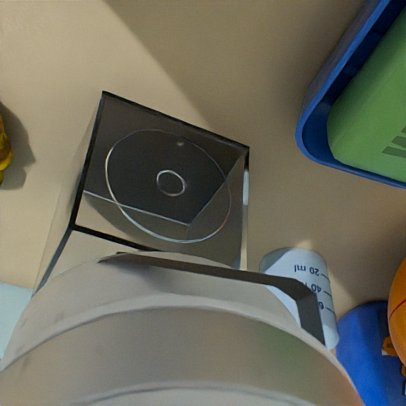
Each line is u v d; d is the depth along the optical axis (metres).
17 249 0.372
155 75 0.249
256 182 0.304
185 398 0.069
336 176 0.296
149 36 0.233
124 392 0.072
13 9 0.226
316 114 0.252
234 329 0.086
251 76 0.246
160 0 0.219
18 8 0.225
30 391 0.078
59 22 0.230
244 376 0.076
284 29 0.227
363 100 0.213
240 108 0.262
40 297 0.131
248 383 0.074
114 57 0.242
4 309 0.405
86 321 0.090
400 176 0.235
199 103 0.261
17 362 0.089
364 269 0.368
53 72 0.251
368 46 0.226
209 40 0.233
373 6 0.195
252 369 0.078
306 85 0.249
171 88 0.254
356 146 0.223
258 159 0.289
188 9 0.222
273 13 0.221
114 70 0.248
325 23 0.223
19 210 0.336
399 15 0.204
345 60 0.208
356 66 0.233
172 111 0.266
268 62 0.240
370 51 0.228
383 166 0.230
